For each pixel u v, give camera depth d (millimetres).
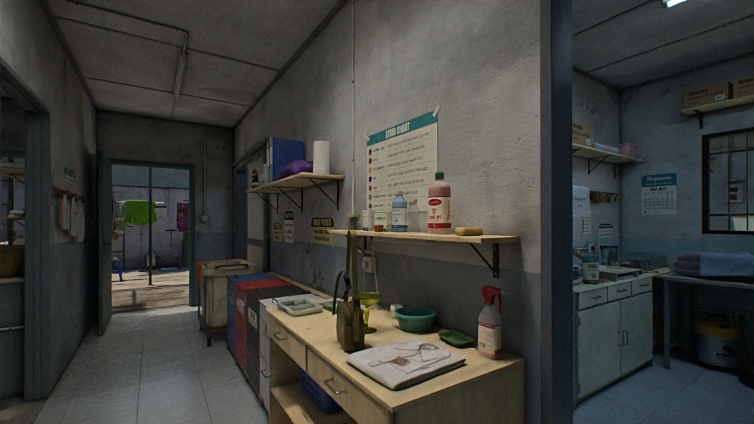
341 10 2366
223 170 5420
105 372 2917
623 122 3879
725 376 2831
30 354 2458
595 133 3606
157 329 4075
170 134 5029
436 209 1398
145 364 3079
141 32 2703
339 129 2390
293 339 1515
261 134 4113
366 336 1421
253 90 3904
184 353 3334
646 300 2941
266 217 3817
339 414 1623
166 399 2474
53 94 2614
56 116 2695
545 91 1130
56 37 2694
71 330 3193
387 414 907
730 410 2324
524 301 1199
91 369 2976
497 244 1287
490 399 1097
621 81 3662
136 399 2474
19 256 2612
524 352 1199
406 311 1600
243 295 2814
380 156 1954
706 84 3297
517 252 1222
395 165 1833
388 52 1893
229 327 3324
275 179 2760
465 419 1034
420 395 940
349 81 2269
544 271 1132
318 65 2695
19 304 2534
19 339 2534
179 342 3637
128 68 3340
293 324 1588
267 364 2219
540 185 1145
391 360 1099
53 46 2613
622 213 3887
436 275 1571
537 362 1158
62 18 2506
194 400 2460
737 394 2538
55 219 2669
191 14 2469
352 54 2216
